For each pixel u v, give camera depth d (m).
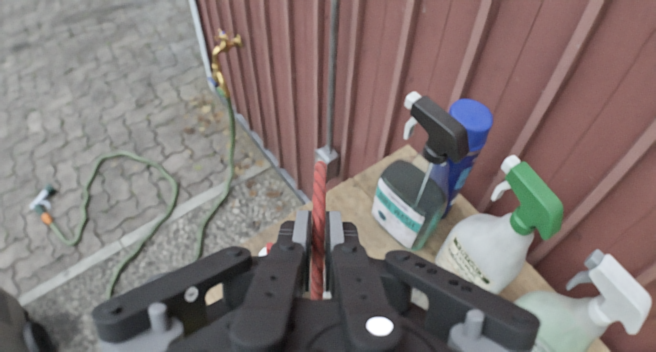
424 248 0.653
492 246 0.475
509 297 0.600
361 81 0.905
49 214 1.647
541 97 0.501
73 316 1.384
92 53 2.365
